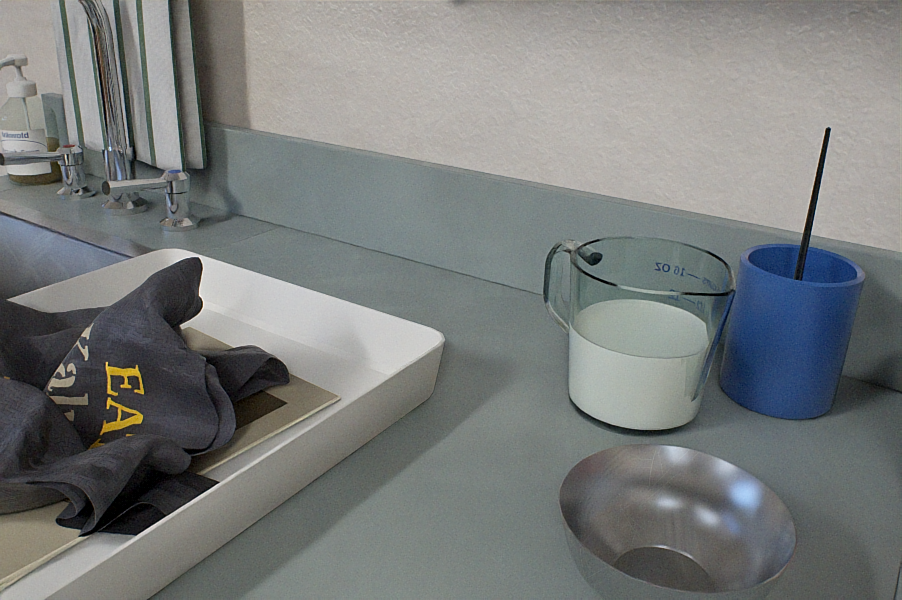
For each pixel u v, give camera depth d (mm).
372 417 490
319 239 855
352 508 443
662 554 408
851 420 541
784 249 567
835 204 594
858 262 567
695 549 407
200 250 815
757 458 497
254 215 913
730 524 405
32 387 445
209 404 471
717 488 413
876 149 567
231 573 393
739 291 541
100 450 390
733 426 531
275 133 874
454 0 719
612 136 676
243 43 883
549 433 518
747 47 594
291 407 526
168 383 476
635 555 407
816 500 459
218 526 397
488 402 552
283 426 504
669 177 660
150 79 855
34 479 365
